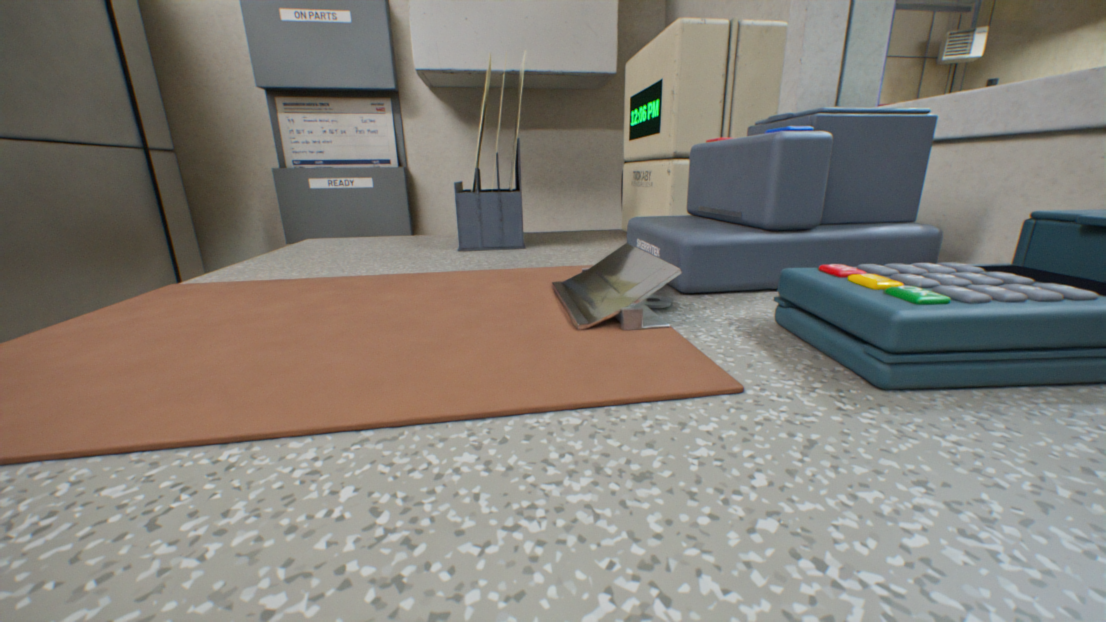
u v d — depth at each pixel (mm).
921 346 154
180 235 853
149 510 108
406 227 941
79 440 132
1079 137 286
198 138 871
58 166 621
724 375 168
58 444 130
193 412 146
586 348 196
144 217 768
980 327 153
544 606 82
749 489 112
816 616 80
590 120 970
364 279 333
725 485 114
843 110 291
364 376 171
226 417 143
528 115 948
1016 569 89
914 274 203
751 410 149
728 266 284
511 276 336
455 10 745
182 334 220
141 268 755
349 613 82
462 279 329
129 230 735
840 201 308
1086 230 198
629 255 277
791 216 281
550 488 113
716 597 84
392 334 216
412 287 307
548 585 87
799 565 90
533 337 210
